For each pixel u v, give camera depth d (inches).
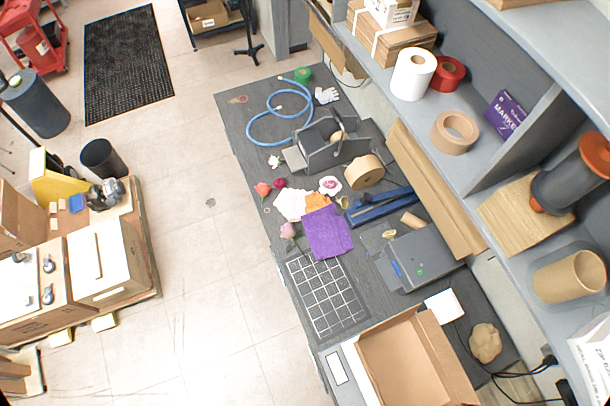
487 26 30.19
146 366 74.16
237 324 79.45
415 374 40.23
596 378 19.63
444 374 37.92
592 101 14.21
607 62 15.92
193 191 97.00
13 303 61.32
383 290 49.16
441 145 30.33
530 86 28.23
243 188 97.63
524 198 24.19
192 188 97.49
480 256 47.63
